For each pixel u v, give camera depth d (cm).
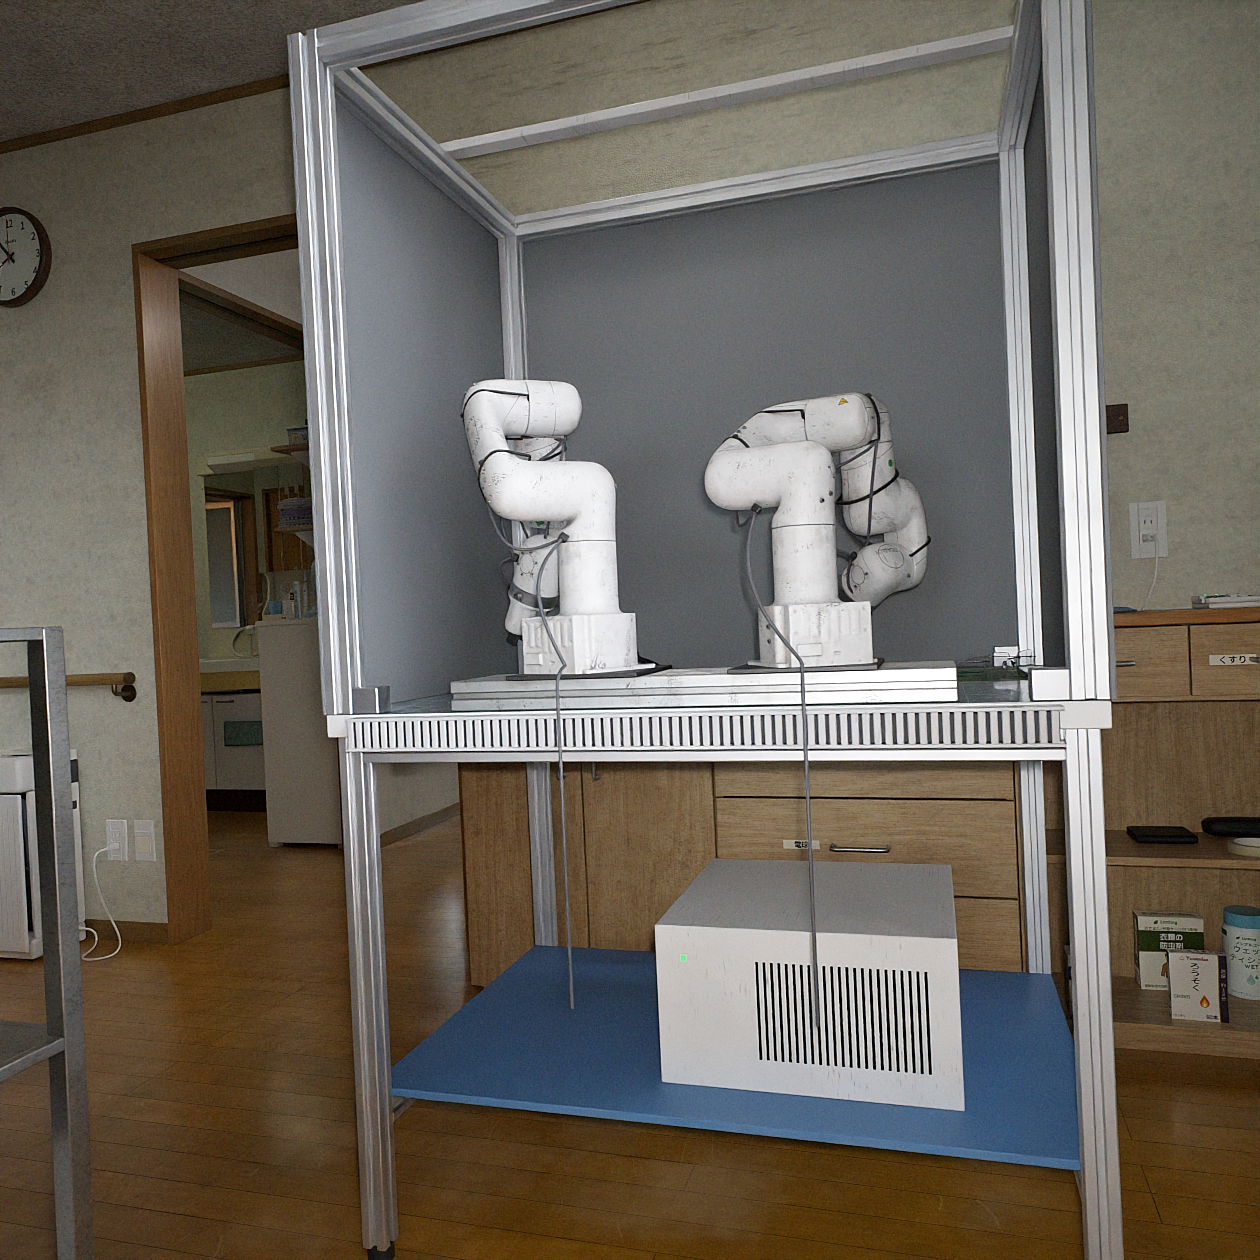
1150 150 209.1
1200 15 205.8
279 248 287.2
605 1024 160.0
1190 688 185.3
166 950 283.9
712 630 193.8
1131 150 210.1
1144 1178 150.9
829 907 143.1
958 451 179.7
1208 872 208.6
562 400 144.3
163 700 287.5
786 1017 133.7
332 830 407.6
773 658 121.2
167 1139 176.2
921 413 181.4
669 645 196.4
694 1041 137.5
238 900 334.2
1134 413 211.3
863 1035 130.8
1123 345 211.5
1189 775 209.1
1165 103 208.1
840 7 227.0
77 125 290.7
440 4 129.5
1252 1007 195.2
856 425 137.2
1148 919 205.8
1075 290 109.4
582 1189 154.4
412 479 163.1
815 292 186.3
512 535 201.2
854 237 184.0
